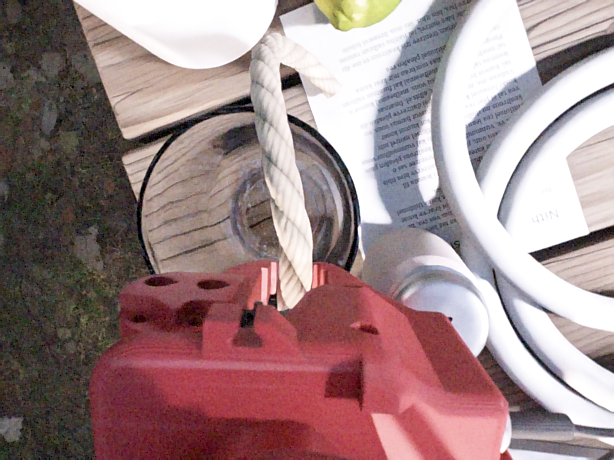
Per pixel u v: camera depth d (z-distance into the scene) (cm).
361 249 28.2
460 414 7.1
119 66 28.8
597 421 24.7
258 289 14.2
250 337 7.0
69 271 111.5
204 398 6.9
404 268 19.6
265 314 6.8
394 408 6.6
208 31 22.3
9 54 107.9
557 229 26.8
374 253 25.3
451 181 24.2
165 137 29.1
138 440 7.1
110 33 28.7
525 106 25.0
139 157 29.3
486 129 26.7
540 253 28.5
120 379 6.8
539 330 25.3
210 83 28.3
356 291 9.0
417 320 9.6
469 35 24.4
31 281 113.0
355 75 27.2
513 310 25.9
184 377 6.8
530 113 24.7
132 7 18.2
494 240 23.8
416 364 7.4
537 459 26.6
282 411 7.0
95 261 110.4
